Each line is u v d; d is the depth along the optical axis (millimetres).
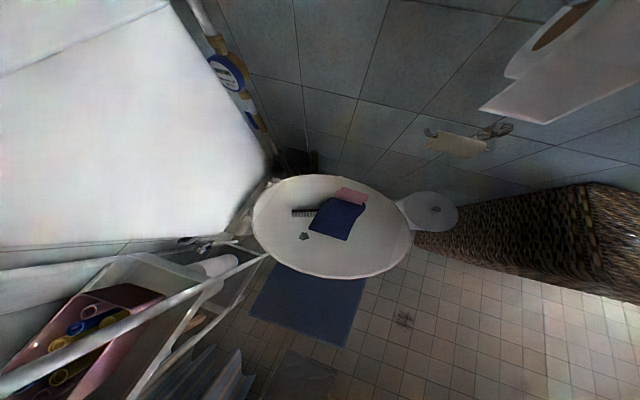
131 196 179
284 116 459
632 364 620
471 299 691
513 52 196
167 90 163
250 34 271
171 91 166
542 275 377
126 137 152
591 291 383
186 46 160
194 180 245
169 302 229
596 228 284
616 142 257
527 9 164
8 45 88
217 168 276
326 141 517
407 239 369
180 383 339
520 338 641
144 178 182
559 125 259
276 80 347
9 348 248
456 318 661
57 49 101
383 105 325
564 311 685
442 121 317
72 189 137
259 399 546
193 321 581
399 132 381
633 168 289
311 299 665
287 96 381
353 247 358
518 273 492
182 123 191
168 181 209
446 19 187
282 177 475
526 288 716
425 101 289
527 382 588
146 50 137
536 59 143
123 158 157
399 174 577
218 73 311
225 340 606
